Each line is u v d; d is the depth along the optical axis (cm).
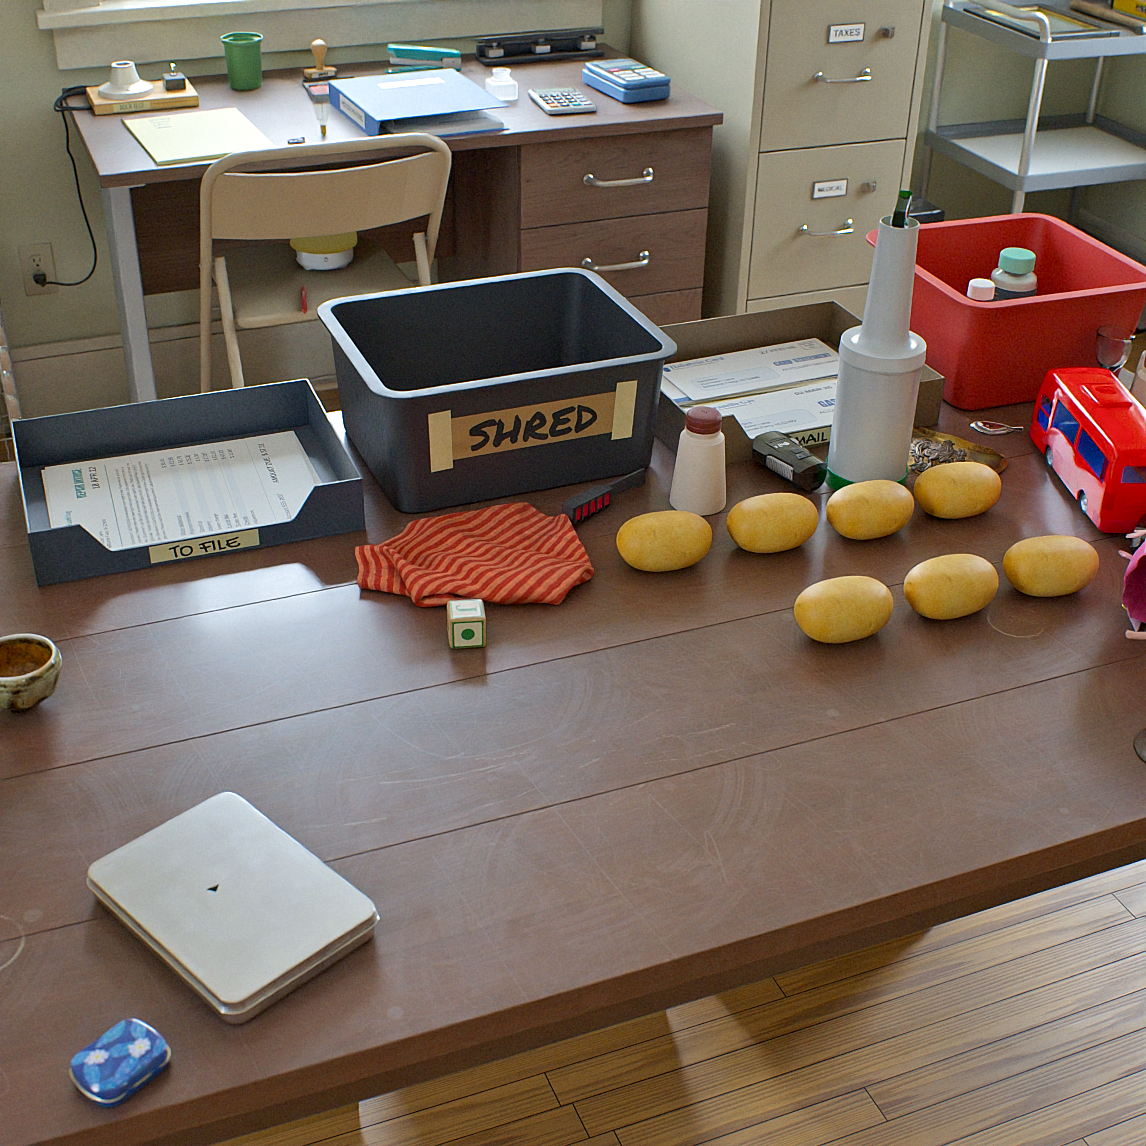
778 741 133.6
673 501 167.2
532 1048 121.0
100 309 339.4
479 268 328.9
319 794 126.5
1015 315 182.2
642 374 166.3
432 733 133.6
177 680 139.2
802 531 157.7
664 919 115.3
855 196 323.6
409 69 322.0
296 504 164.8
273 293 299.1
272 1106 113.1
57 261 330.4
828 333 204.5
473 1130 188.9
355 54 332.2
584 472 170.6
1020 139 391.8
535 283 184.0
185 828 118.8
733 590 153.8
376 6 326.8
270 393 177.8
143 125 285.3
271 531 158.2
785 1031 203.2
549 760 130.8
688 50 324.6
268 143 276.8
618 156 300.3
